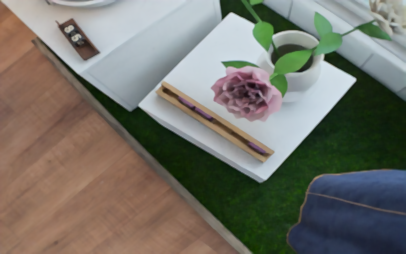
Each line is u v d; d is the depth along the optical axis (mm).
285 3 1314
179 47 1167
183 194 1310
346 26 1145
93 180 1489
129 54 1011
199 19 1085
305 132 1022
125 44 953
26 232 1468
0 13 1657
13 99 1574
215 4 1063
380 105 1333
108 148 1509
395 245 446
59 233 1459
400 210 488
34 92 1572
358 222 586
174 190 1318
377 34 722
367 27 721
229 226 1292
